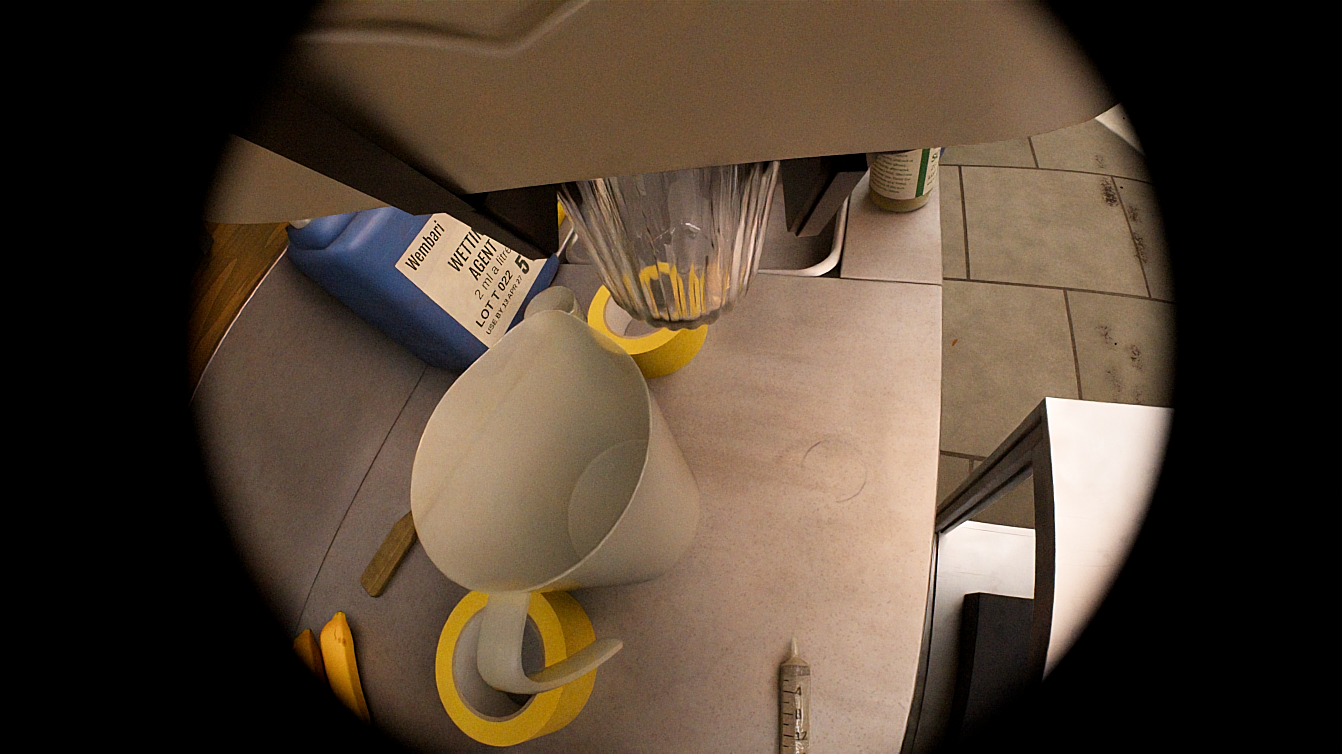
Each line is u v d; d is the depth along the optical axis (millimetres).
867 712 252
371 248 339
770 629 297
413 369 530
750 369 416
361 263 337
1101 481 361
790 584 310
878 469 336
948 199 1555
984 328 1256
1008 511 986
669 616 320
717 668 292
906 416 351
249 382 357
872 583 294
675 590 329
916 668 258
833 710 258
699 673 293
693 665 297
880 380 374
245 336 351
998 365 1185
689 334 416
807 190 82
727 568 328
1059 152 1526
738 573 324
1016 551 822
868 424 357
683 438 397
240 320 345
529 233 94
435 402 510
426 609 372
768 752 254
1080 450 383
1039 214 1407
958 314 1305
